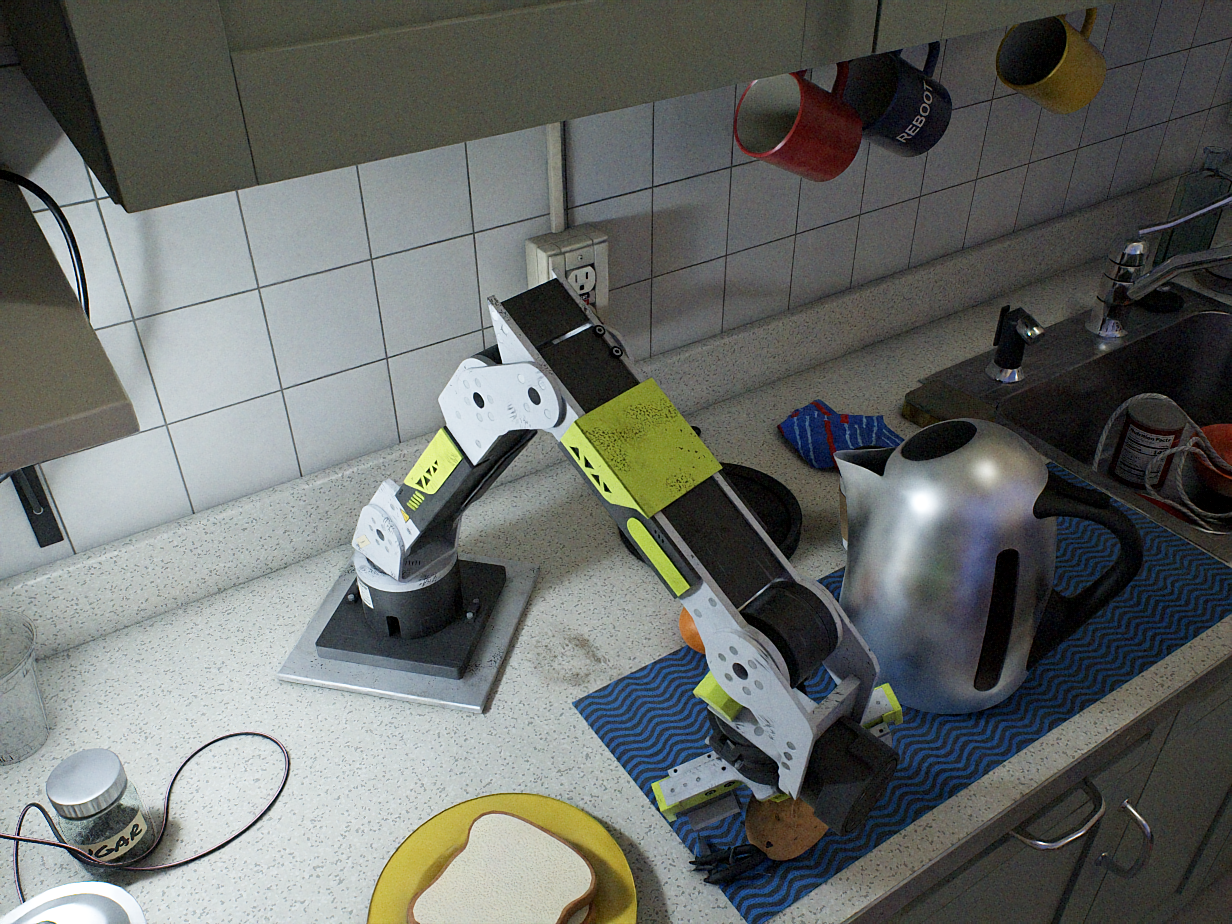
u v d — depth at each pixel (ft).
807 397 4.448
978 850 2.812
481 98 2.082
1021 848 3.383
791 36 2.434
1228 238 5.715
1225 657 3.229
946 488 2.692
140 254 2.888
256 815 2.796
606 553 3.643
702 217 3.948
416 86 1.997
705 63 2.338
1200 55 5.236
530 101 2.145
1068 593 3.460
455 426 2.467
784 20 2.400
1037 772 2.891
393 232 3.275
